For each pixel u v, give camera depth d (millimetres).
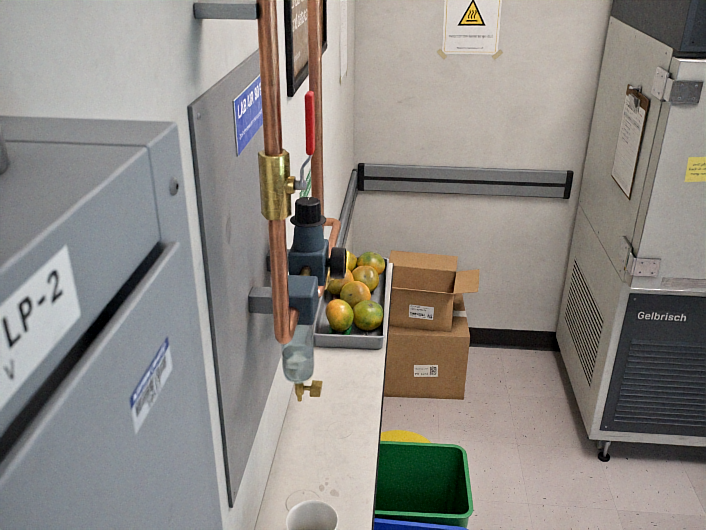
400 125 2815
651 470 2543
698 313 2248
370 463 1300
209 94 768
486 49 2649
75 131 345
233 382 942
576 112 2732
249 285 1012
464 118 2780
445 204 2957
